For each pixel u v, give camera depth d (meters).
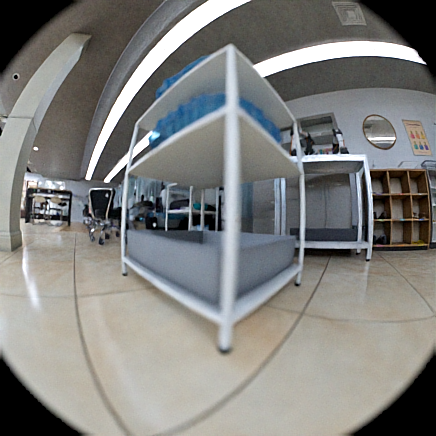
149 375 0.175
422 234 0.786
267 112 0.635
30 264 0.445
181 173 0.750
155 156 0.534
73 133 2.561
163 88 2.059
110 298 0.445
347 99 1.517
